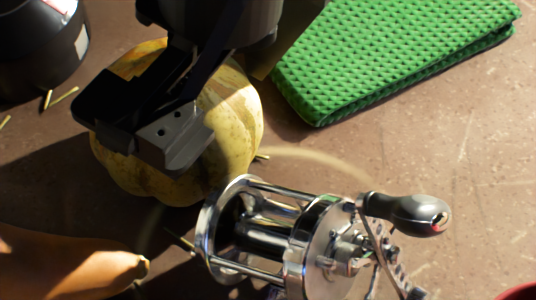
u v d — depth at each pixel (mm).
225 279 546
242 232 536
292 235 499
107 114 444
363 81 621
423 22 646
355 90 618
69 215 591
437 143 613
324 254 508
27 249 525
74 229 586
